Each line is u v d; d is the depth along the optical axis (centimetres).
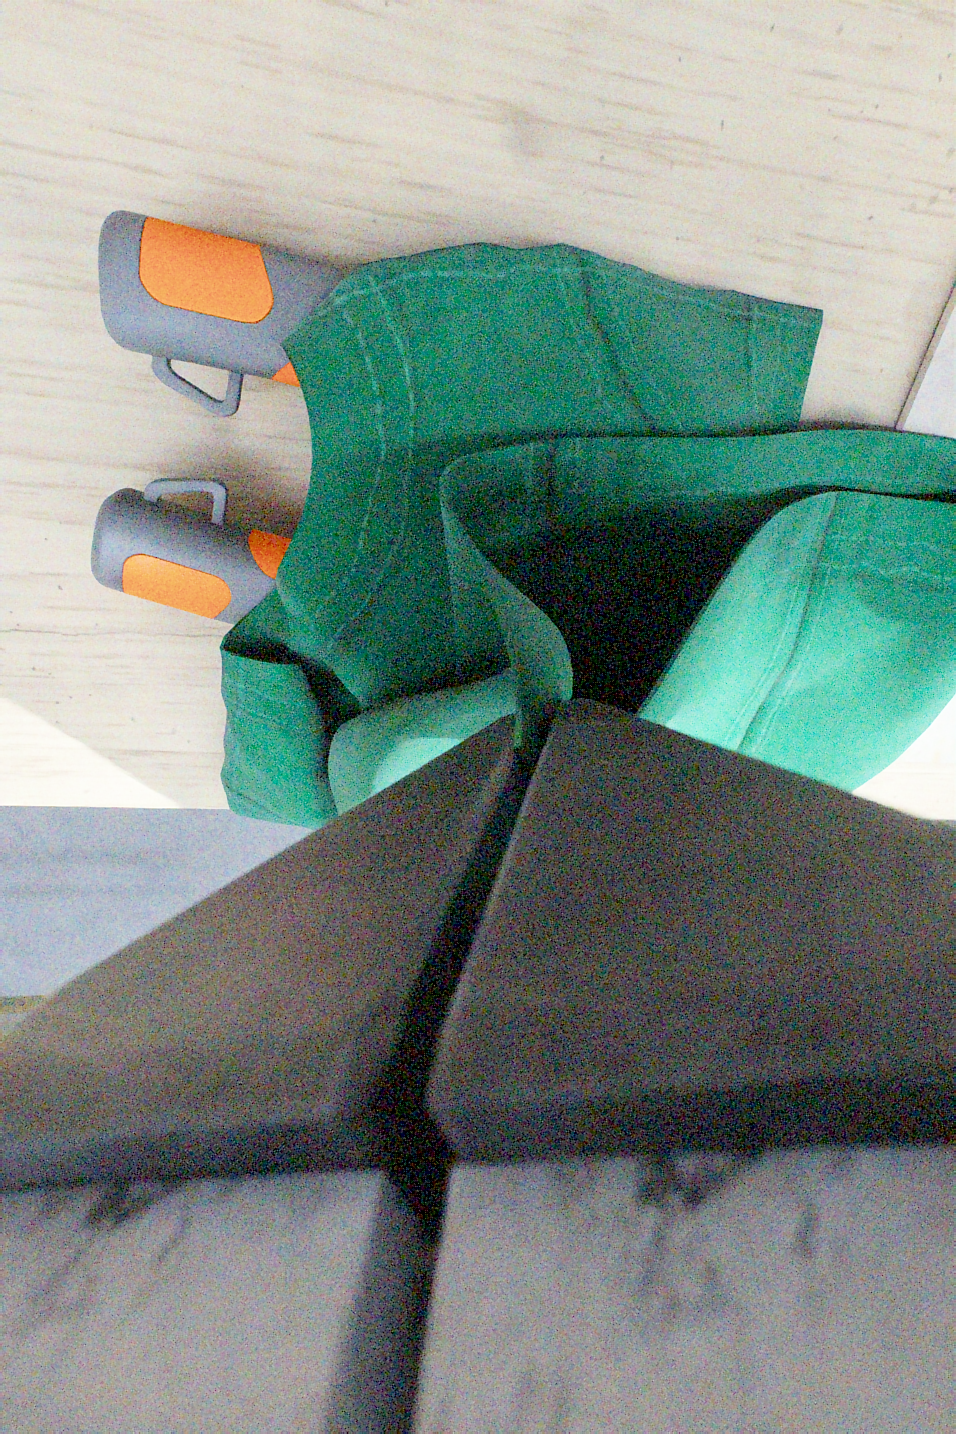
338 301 10.1
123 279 10.0
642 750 5.7
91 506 14.1
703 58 11.8
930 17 12.0
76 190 11.5
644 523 13.1
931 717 17.8
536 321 11.6
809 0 11.6
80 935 137.9
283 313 10.6
